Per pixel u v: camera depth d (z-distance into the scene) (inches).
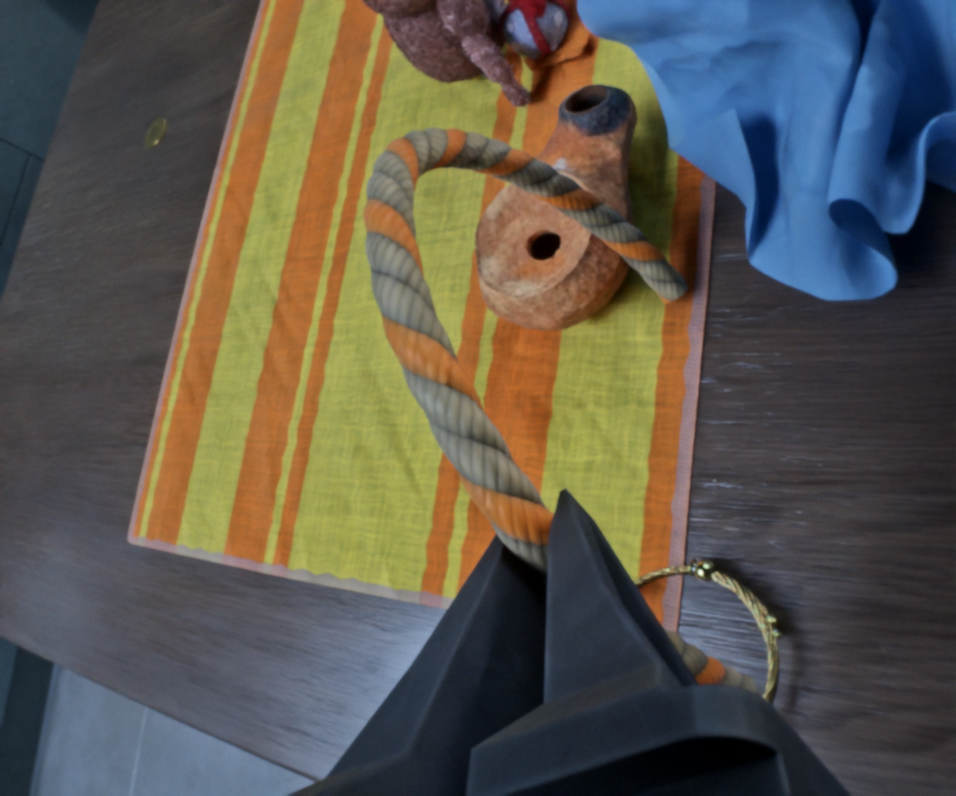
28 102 72.43
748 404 10.02
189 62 21.89
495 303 11.28
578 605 4.30
